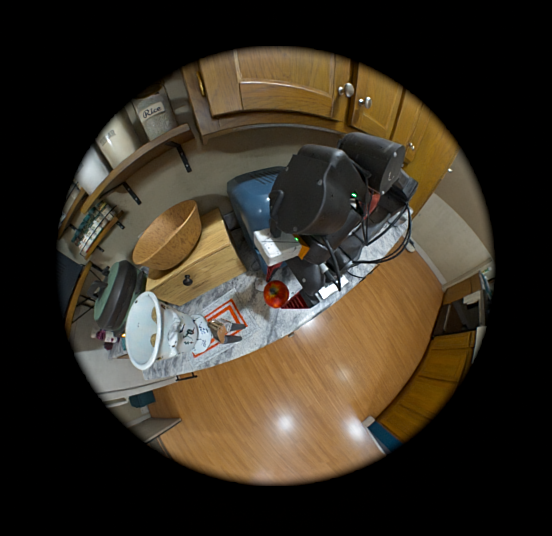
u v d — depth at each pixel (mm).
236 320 375
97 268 203
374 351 844
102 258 216
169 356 162
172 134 104
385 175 55
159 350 132
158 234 308
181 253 255
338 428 416
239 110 87
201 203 439
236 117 104
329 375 813
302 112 116
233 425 517
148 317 209
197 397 677
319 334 1065
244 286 445
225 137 263
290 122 141
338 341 994
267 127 278
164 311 189
